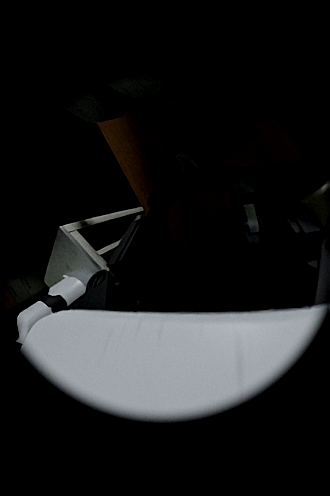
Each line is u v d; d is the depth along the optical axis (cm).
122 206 135.4
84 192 147.4
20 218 217.2
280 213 5.5
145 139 24.7
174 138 23.0
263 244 5.6
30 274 222.1
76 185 148.8
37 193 179.3
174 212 27.0
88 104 12.9
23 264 265.1
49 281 68.4
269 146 18.6
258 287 25.3
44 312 43.9
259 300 26.0
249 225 5.4
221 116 17.1
